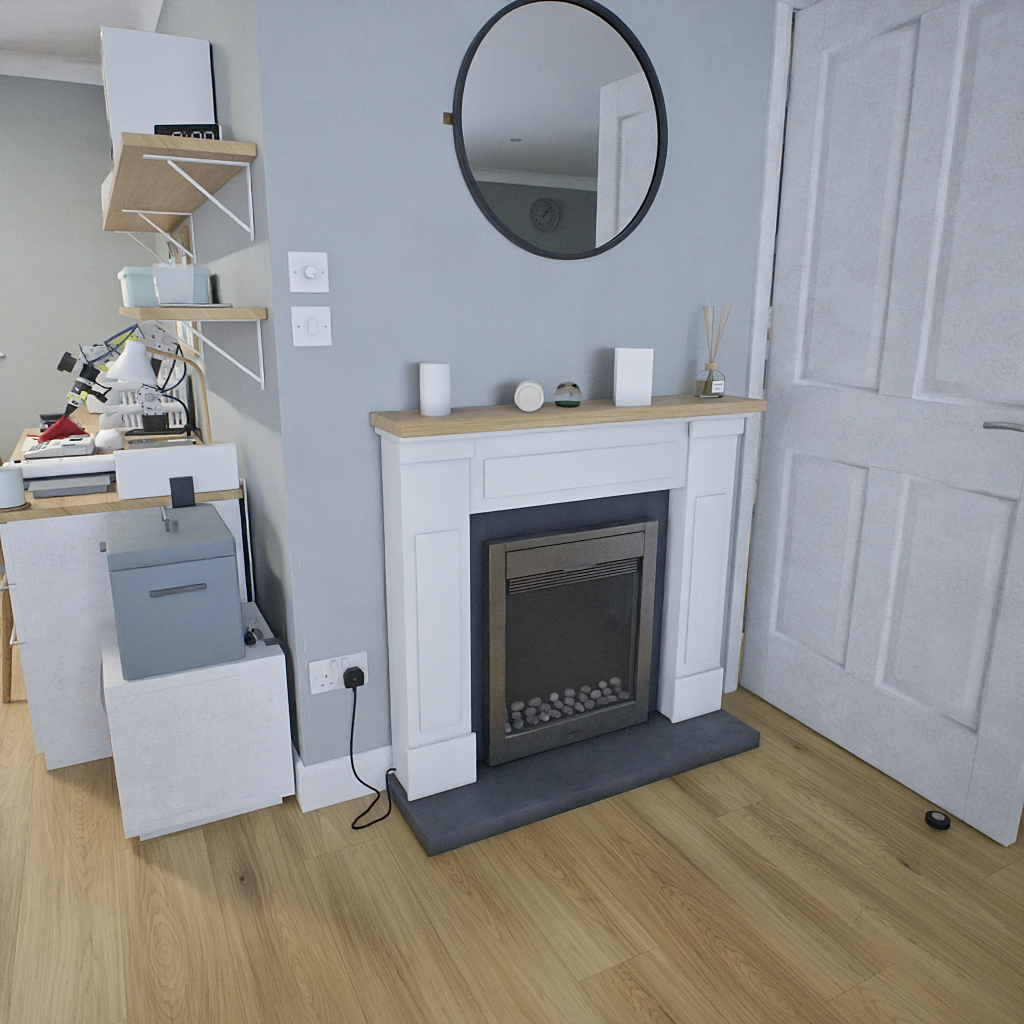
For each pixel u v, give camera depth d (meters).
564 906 1.676
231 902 1.680
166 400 3.383
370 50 1.667
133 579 1.725
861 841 1.884
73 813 1.970
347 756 2.019
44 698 2.106
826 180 2.121
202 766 1.879
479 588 2.007
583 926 1.622
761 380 2.381
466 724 1.992
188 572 1.777
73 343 4.041
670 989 1.470
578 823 1.950
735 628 2.566
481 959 1.537
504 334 1.963
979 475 1.816
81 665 2.132
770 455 2.415
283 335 1.716
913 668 2.034
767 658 2.519
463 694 1.967
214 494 2.186
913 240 1.904
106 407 3.118
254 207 1.754
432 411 1.761
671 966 1.522
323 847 1.856
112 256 4.035
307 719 1.947
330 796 2.009
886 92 1.929
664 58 1.999
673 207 2.112
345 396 1.811
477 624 2.029
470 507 1.867
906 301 1.939
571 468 1.969
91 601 2.108
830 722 2.306
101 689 1.858
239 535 2.254
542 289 1.985
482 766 2.103
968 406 1.822
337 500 1.857
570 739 2.208
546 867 1.794
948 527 1.904
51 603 2.063
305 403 1.772
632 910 1.666
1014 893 1.712
